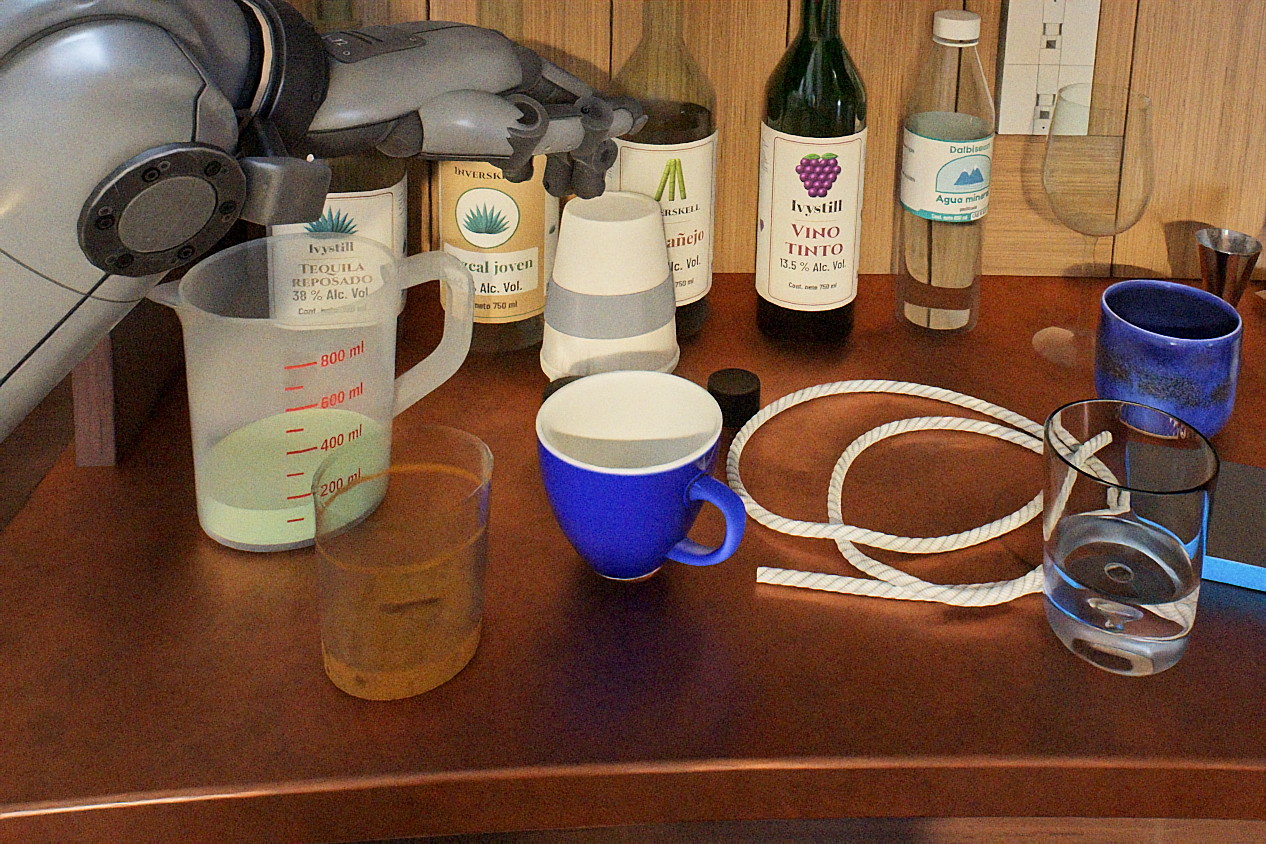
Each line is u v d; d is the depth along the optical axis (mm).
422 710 637
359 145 514
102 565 731
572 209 885
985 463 841
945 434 870
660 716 637
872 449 849
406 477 806
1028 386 933
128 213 381
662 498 689
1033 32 1044
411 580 720
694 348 963
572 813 612
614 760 612
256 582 718
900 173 1072
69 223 377
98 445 812
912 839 650
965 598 706
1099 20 1055
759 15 1033
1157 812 634
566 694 648
